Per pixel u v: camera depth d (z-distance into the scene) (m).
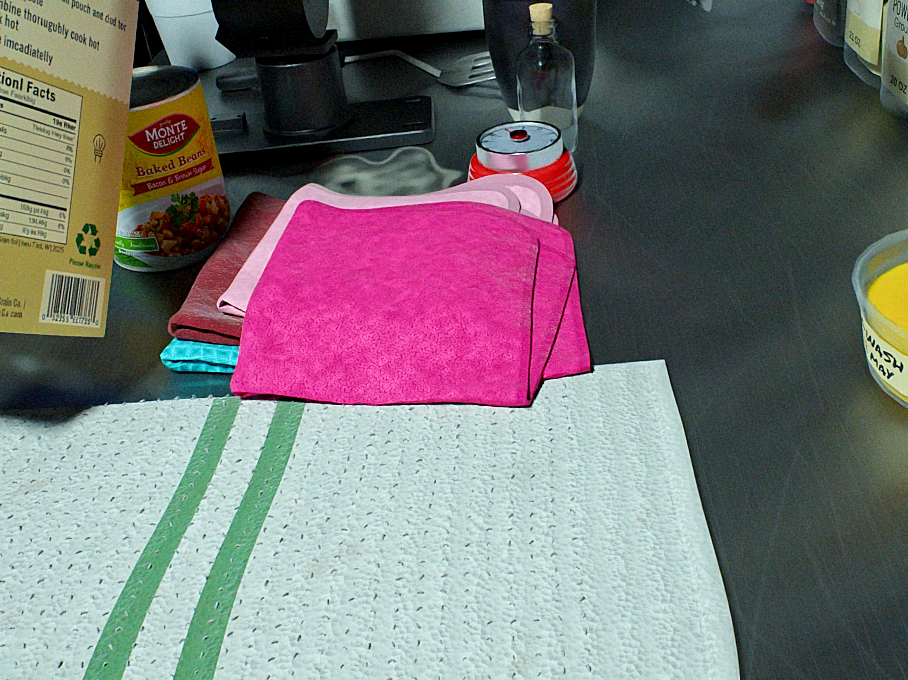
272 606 0.380
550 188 0.650
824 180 0.655
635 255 0.593
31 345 0.566
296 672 0.353
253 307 0.517
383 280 0.534
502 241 0.575
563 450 0.440
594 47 0.749
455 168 0.722
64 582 0.400
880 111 0.743
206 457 0.458
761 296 0.543
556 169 0.651
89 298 0.481
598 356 0.509
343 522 0.415
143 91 0.609
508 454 0.442
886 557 0.381
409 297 0.517
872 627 0.355
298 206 0.607
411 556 0.395
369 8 0.954
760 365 0.491
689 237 0.606
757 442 0.443
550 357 0.498
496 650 0.354
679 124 0.755
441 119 0.806
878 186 0.641
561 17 0.710
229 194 0.717
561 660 0.347
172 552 0.409
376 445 0.455
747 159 0.692
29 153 0.443
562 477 0.426
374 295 0.522
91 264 0.481
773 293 0.545
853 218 0.608
